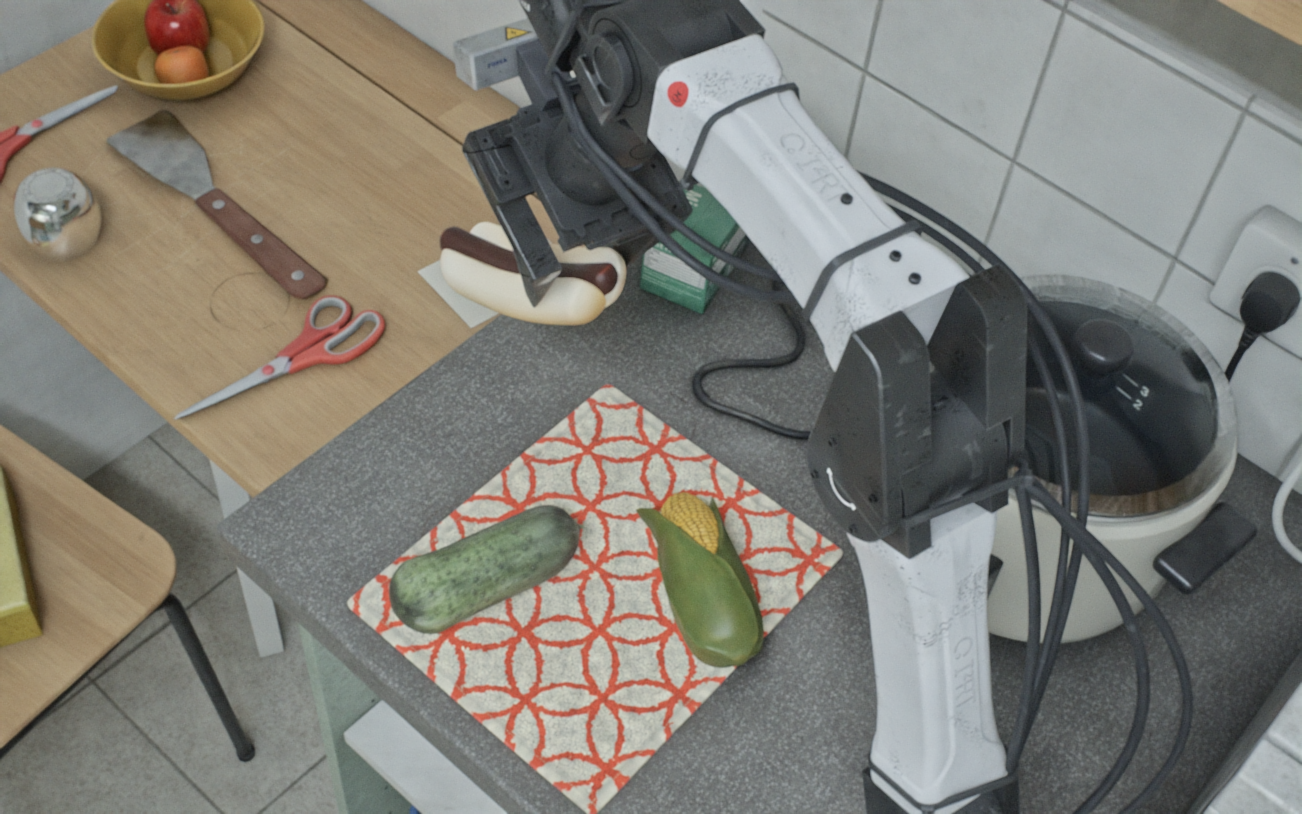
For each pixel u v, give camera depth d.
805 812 1.039
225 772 1.979
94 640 1.571
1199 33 1.076
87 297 1.475
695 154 0.793
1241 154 1.098
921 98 1.275
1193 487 1.012
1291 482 1.162
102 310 1.466
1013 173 1.254
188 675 2.059
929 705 0.834
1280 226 1.091
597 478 1.189
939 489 0.759
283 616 2.126
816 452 0.778
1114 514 0.995
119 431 2.237
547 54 0.903
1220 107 1.087
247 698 2.045
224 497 1.789
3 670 1.542
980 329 0.730
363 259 1.532
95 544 1.641
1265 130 1.073
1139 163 1.163
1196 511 1.019
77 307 1.466
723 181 0.793
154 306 1.474
